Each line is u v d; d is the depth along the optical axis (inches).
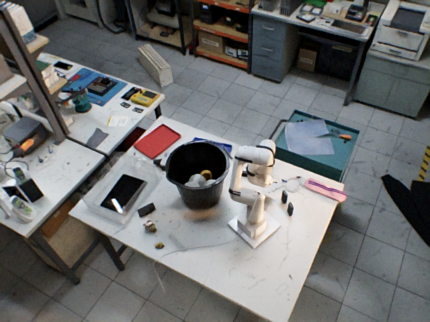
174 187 83.26
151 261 105.73
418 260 105.01
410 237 109.68
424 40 119.86
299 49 156.14
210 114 144.96
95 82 107.80
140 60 165.51
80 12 185.08
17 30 72.93
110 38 180.64
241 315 95.86
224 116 144.13
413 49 123.02
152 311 96.76
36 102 86.63
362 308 96.64
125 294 99.71
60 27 187.68
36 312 96.92
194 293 99.67
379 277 101.95
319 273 102.88
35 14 179.06
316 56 155.03
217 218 77.94
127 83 108.50
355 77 146.78
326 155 89.69
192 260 71.94
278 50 143.38
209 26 155.33
